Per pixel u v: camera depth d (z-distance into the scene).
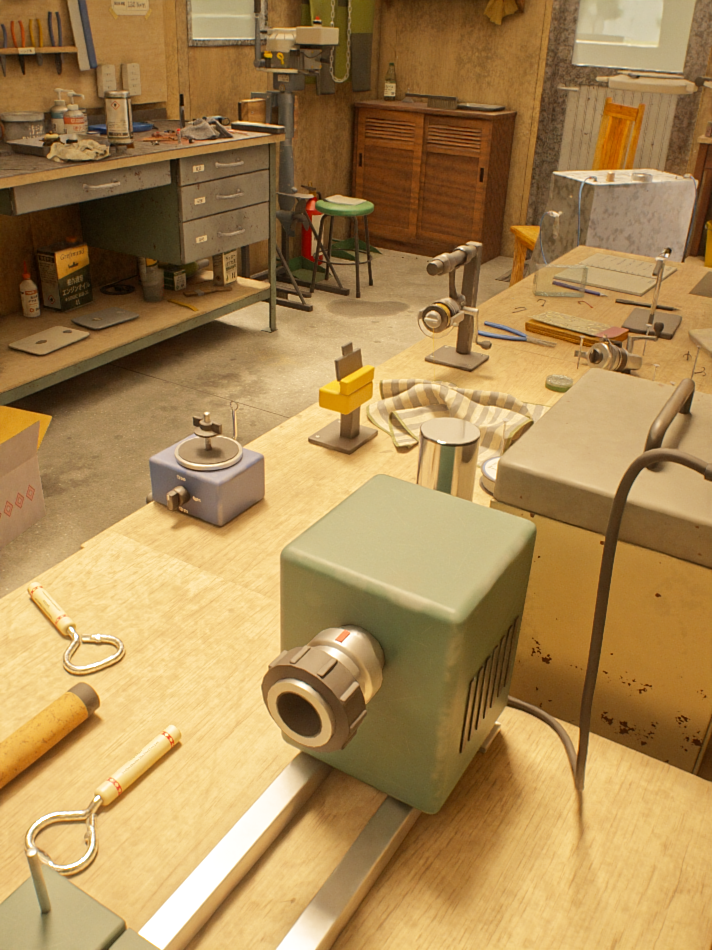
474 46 4.727
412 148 4.829
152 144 2.951
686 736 0.634
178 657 0.688
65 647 0.694
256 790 0.572
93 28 3.189
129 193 3.162
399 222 5.069
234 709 0.639
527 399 1.334
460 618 0.456
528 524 0.539
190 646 0.701
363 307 4.140
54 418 2.920
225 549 0.935
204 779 0.579
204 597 0.760
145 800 0.561
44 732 0.581
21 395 2.675
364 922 0.489
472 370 1.429
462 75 4.830
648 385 0.767
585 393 0.745
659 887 0.514
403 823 0.530
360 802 0.567
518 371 1.439
